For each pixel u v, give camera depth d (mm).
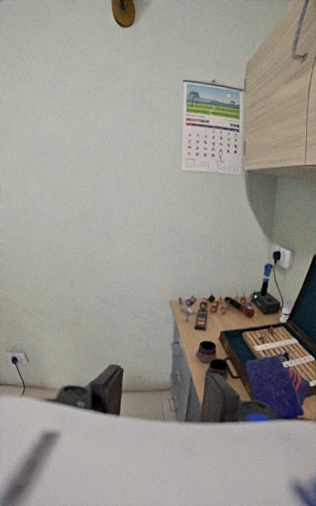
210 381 101
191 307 1080
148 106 896
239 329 825
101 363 1287
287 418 424
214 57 846
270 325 843
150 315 1221
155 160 980
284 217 1043
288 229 1016
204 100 909
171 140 960
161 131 941
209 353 689
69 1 724
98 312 1176
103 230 1048
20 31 730
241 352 746
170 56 825
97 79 821
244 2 795
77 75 802
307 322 760
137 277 1143
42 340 1188
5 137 836
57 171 932
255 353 722
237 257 1183
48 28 736
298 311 823
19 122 827
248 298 1174
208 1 777
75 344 1222
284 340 766
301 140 527
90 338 1221
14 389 1256
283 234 1059
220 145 987
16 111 809
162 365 1348
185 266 1159
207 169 1017
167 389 1429
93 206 1007
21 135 848
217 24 803
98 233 1049
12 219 963
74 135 892
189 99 901
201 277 1190
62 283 1099
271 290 1175
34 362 1232
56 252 1047
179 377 1030
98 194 993
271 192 1096
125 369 1324
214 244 1143
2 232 972
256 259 1203
